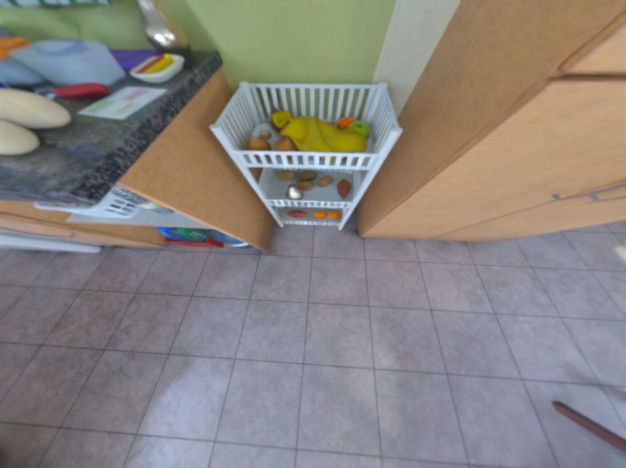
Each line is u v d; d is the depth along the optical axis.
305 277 0.923
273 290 0.891
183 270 0.951
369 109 0.539
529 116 0.221
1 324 0.828
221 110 0.463
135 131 0.243
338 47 0.396
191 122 0.362
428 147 0.386
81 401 0.685
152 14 0.309
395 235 0.884
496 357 0.739
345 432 0.633
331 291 0.885
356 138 0.417
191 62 0.370
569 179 0.348
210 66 0.388
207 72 0.379
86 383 0.713
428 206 0.511
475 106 0.272
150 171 0.282
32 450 0.621
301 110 0.554
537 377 0.704
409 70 0.432
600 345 0.755
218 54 0.412
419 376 0.710
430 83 0.396
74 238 0.750
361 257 0.976
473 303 0.847
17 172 0.199
